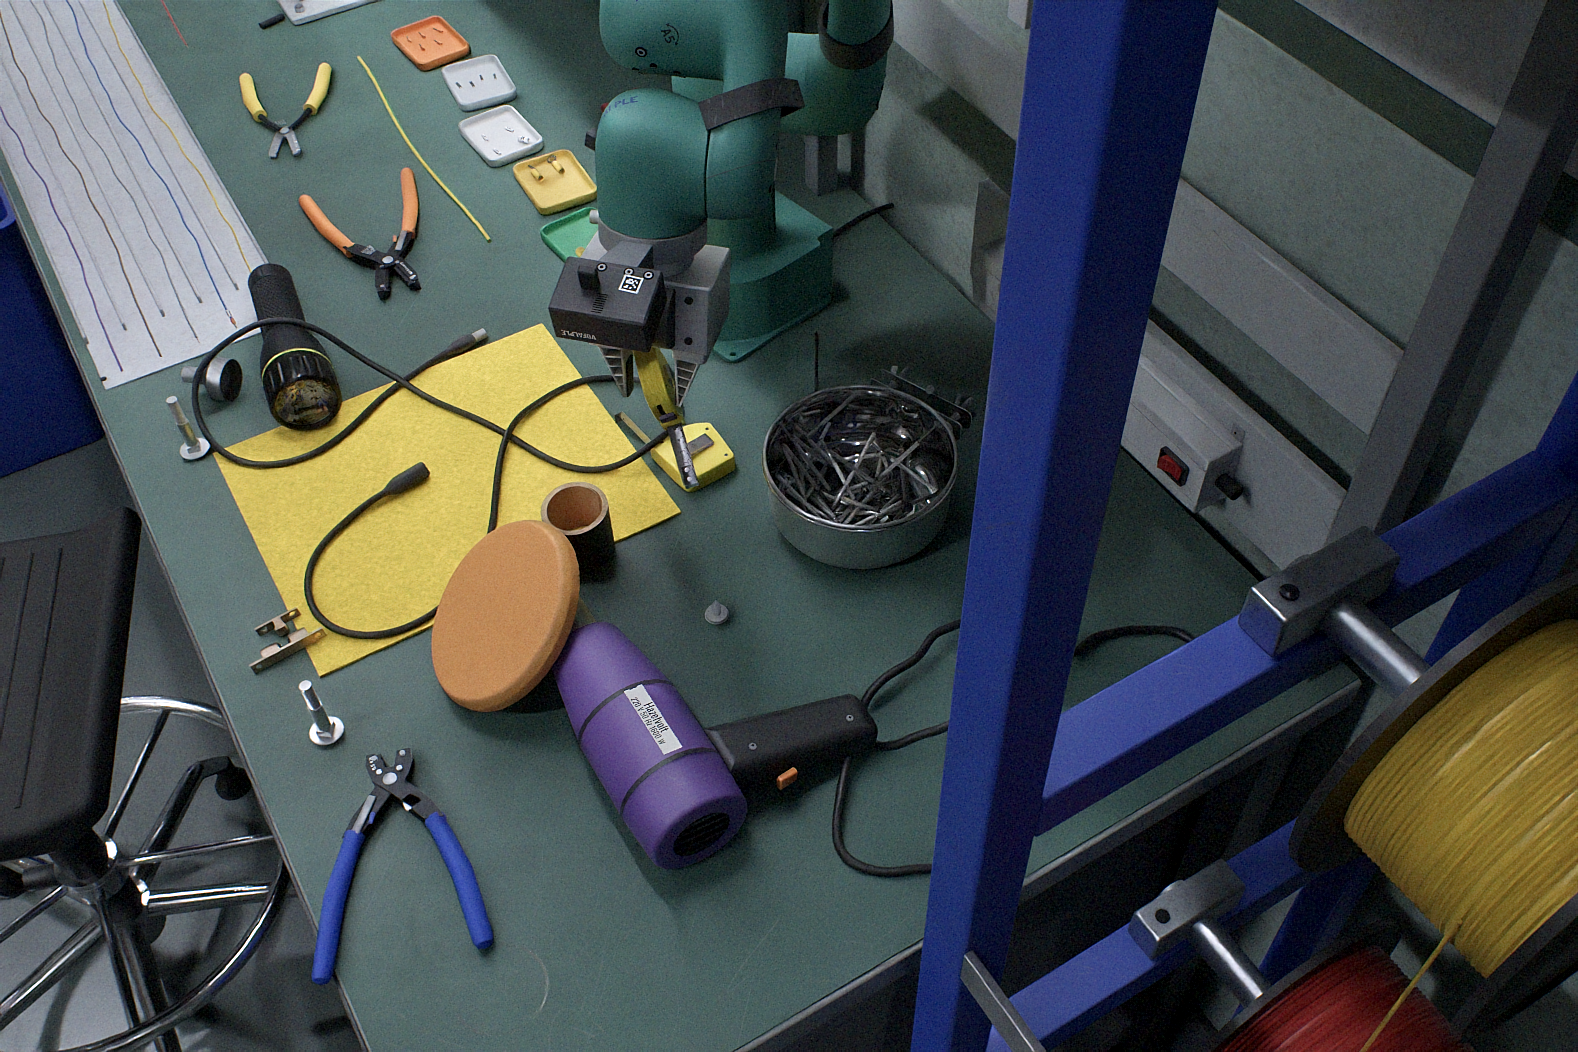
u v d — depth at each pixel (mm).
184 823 1962
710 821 999
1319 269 1013
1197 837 1349
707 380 1345
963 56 1177
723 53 976
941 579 1192
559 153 1557
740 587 1190
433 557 1212
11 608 1442
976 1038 896
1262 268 973
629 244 1017
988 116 1181
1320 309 941
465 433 1303
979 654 598
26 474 2376
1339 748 1222
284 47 1714
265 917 1610
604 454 1283
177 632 2166
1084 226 414
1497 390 921
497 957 991
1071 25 381
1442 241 910
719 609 1158
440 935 1001
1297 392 1085
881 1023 1261
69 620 1425
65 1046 1770
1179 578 1189
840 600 1180
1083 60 383
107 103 1643
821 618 1169
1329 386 963
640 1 967
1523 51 807
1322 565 740
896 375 1259
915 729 1101
